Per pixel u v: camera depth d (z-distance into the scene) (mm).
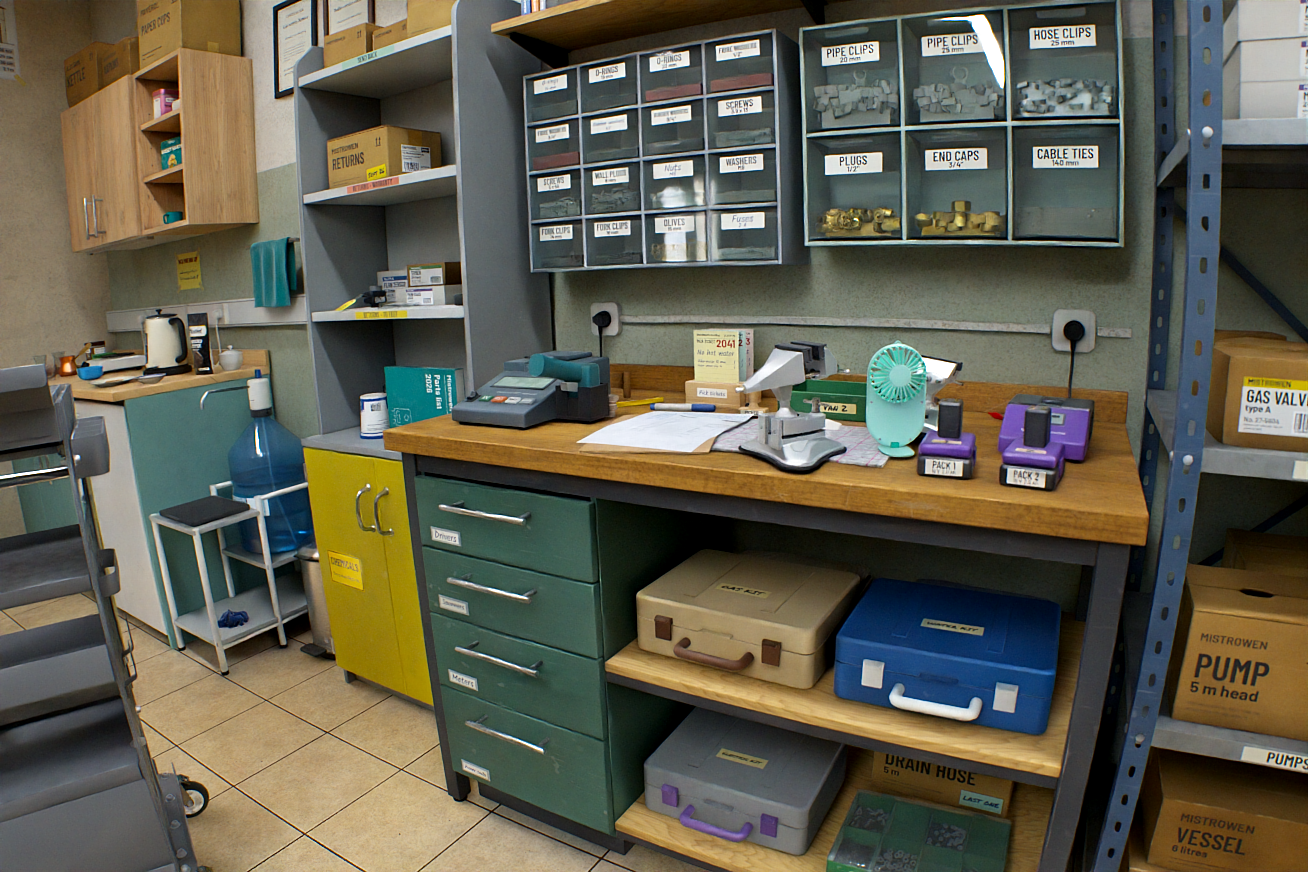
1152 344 1271
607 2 1436
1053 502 892
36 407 985
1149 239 1254
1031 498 912
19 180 2874
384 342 2227
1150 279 1269
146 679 2173
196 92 2262
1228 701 903
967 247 1431
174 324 2534
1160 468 1324
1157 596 903
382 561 1942
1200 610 906
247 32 2410
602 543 1313
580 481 1286
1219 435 867
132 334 3255
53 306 3079
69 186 2756
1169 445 938
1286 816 902
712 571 1459
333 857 1473
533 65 1783
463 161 1624
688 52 1457
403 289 1986
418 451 1426
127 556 2429
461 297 1802
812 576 1415
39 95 2888
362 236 2112
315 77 1815
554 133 1656
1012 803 1393
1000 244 1266
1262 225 1147
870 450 1162
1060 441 1072
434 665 1590
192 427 2405
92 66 2540
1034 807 1373
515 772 1519
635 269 1820
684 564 1499
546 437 1354
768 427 1129
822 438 1133
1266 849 914
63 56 2946
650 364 1854
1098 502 882
